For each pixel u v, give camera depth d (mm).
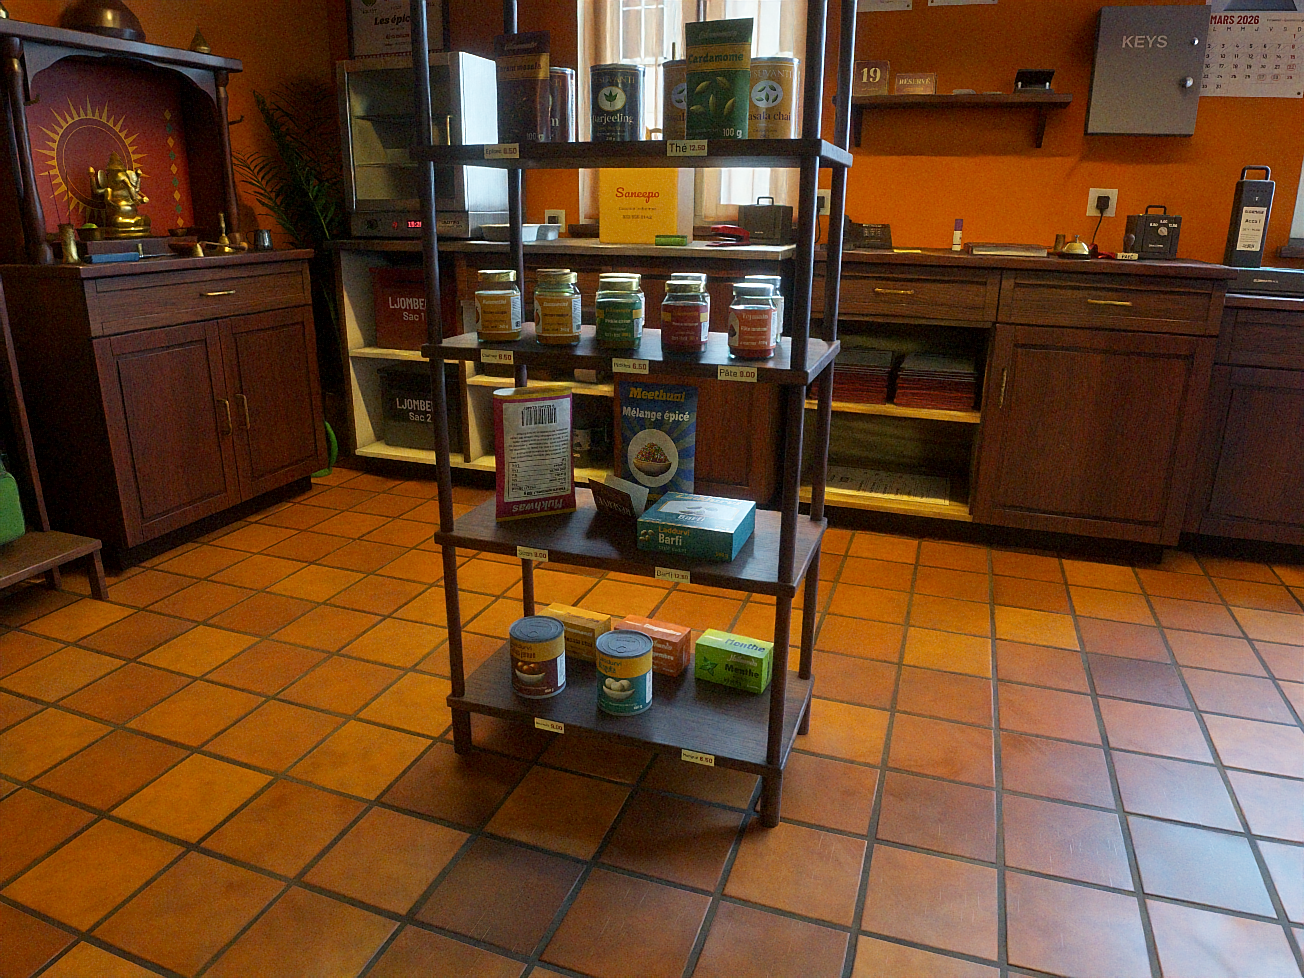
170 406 2387
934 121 2763
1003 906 1247
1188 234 2609
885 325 2990
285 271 2747
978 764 1579
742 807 1465
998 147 2722
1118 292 2273
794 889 1282
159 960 1128
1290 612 2183
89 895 1234
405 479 3210
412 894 1263
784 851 1361
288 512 2852
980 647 2010
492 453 3191
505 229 2877
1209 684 1843
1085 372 2353
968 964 1145
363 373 3217
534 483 1507
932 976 1127
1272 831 1385
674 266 2597
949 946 1177
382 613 2152
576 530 1487
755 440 2666
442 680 1851
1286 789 1491
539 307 1342
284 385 2805
